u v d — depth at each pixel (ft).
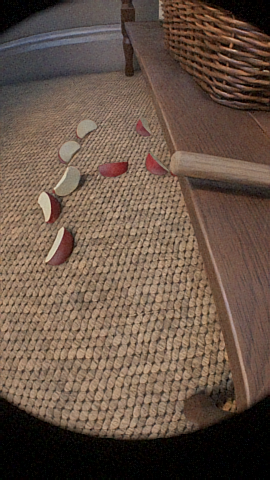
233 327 0.330
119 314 0.904
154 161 1.346
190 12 0.676
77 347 0.826
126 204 1.255
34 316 0.898
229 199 0.486
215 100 0.750
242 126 0.666
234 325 0.331
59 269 1.028
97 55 2.312
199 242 0.467
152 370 0.774
